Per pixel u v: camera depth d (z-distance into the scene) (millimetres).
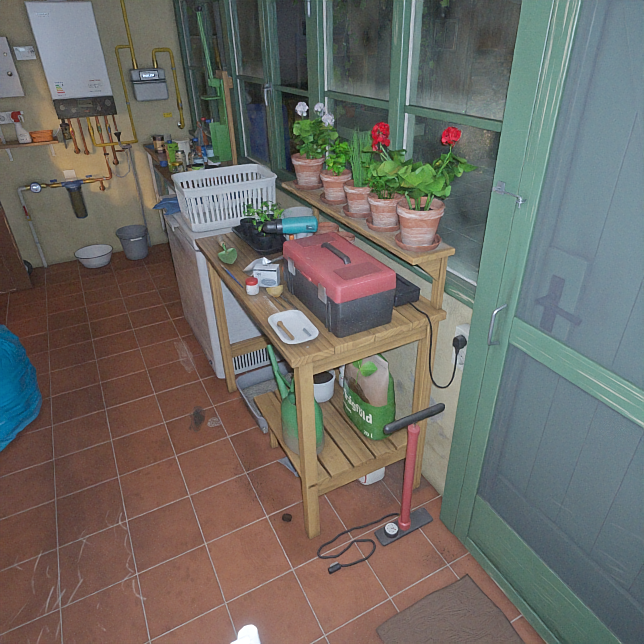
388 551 1767
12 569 1739
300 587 1660
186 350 2924
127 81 3729
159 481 2068
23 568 1742
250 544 1804
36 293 3616
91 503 1978
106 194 4025
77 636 1540
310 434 1545
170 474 2099
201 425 2358
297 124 1856
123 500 1990
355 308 1397
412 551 1765
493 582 1661
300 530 1850
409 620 1549
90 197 3979
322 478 1687
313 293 1496
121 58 3644
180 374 2715
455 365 1557
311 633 1533
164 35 3705
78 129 3723
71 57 3263
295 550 1779
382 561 1735
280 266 1881
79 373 2744
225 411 2441
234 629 1550
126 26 3490
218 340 2481
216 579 1691
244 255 1982
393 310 1568
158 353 2899
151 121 3933
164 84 3715
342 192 1812
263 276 1711
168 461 2163
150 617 1585
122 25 3555
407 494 1728
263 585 1669
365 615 1576
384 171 1347
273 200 2336
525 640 1502
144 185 4132
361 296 1384
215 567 1729
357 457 1766
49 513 1941
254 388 2532
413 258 1383
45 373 2754
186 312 3042
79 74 3326
